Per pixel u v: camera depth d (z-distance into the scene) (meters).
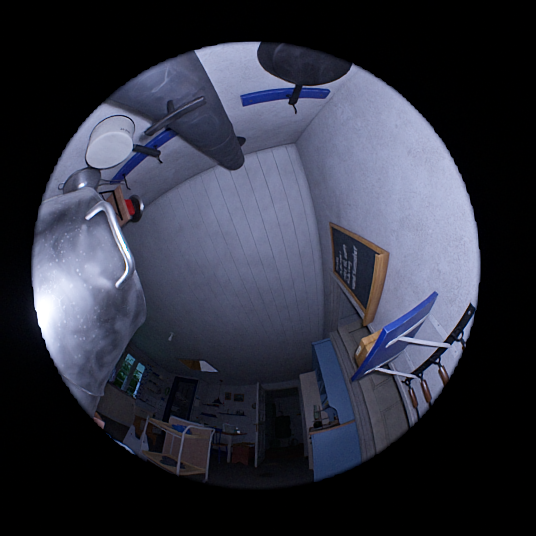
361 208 0.460
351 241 0.627
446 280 0.116
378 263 0.379
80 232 0.056
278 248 1.226
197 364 2.796
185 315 1.671
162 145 0.344
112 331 0.084
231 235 1.180
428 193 0.124
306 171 0.885
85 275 0.060
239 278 1.375
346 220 0.623
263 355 2.081
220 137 0.254
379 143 0.199
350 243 0.643
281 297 1.475
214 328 1.759
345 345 1.210
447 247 0.106
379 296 0.449
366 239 0.491
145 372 2.307
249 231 1.162
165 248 1.240
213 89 0.099
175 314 1.679
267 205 1.060
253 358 2.143
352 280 0.714
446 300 0.112
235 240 1.200
